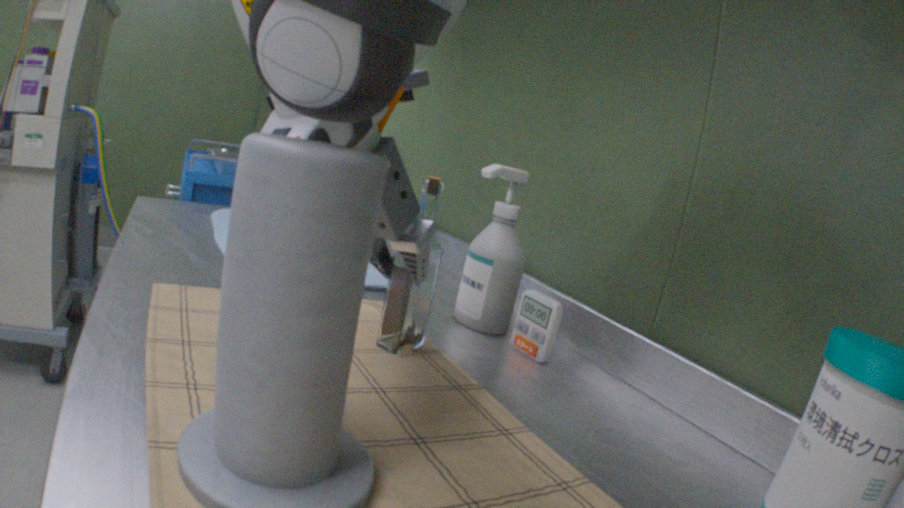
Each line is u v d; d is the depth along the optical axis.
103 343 0.379
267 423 0.256
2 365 1.396
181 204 1.000
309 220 0.238
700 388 0.513
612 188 0.681
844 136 0.401
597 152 0.709
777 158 0.473
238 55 3.185
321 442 0.277
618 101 0.679
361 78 0.252
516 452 0.400
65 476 0.216
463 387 0.501
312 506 0.262
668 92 0.605
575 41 0.759
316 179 0.234
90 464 0.237
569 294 0.735
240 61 3.205
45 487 0.199
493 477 0.358
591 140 0.721
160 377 0.363
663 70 0.612
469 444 0.398
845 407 0.258
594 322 0.660
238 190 0.245
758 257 0.489
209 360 0.417
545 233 0.791
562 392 0.540
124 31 2.708
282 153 0.230
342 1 0.224
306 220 0.237
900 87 0.339
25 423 1.191
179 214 0.910
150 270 0.585
